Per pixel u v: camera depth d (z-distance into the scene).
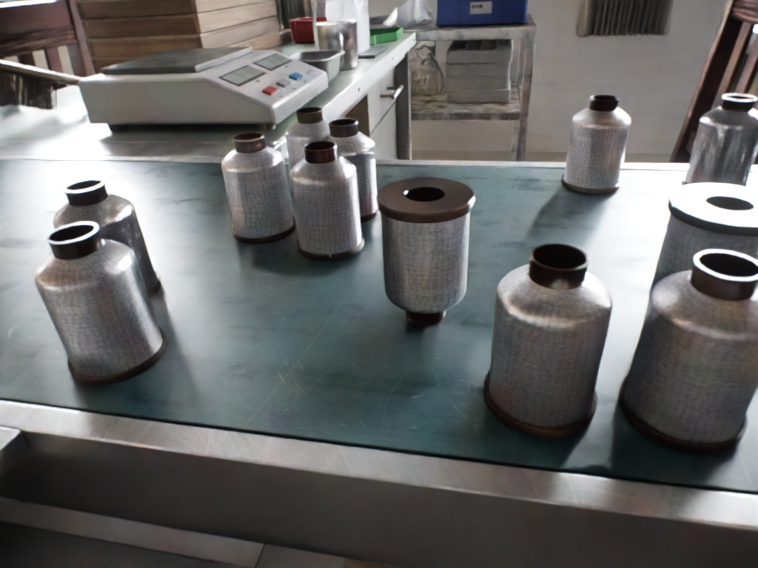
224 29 0.963
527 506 0.197
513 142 2.316
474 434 0.224
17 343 0.298
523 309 0.199
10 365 0.281
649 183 0.457
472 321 0.295
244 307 0.319
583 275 0.197
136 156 0.603
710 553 0.191
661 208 0.411
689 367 0.194
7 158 0.626
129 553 0.254
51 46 1.168
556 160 2.594
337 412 0.239
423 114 1.848
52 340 0.299
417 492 0.206
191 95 0.651
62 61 2.842
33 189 0.526
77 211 0.296
